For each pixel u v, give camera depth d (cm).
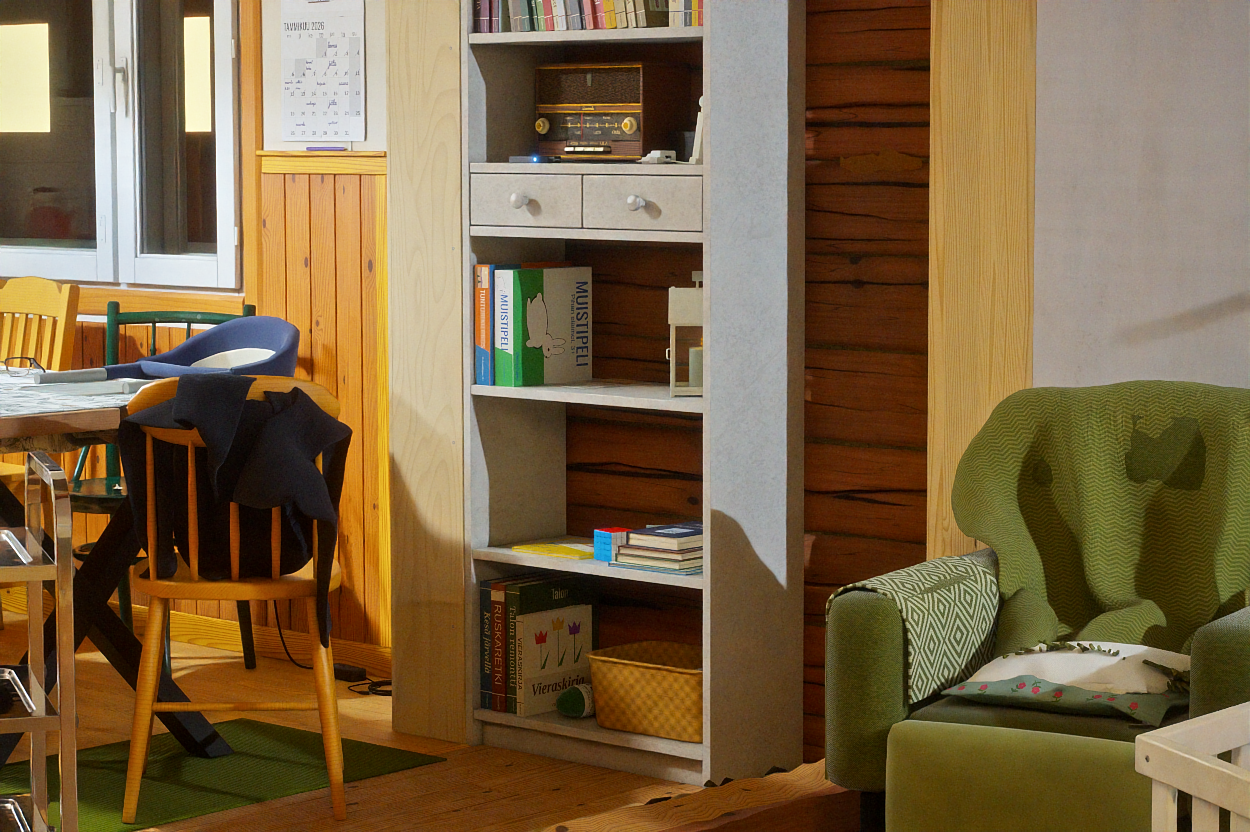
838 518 588.6
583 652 622.3
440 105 610.8
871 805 440.6
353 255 693.9
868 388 581.1
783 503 586.6
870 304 579.2
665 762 586.4
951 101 546.6
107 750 613.2
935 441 555.9
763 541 582.6
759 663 584.1
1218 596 471.0
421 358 620.0
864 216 579.3
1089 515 481.3
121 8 743.3
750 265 574.3
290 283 709.5
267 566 552.1
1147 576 478.3
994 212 542.0
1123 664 432.4
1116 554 480.2
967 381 548.8
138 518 546.8
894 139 572.2
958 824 425.9
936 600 448.0
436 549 621.1
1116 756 413.9
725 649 575.8
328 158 696.1
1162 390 486.5
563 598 619.6
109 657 591.9
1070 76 528.9
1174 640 468.0
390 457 628.5
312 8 698.6
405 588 628.3
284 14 705.4
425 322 618.4
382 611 695.0
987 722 431.2
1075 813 416.9
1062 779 417.5
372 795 573.4
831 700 439.8
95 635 586.7
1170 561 477.6
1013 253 539.8
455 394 614.0
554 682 616.1
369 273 690.7
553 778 588.2
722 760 577.3
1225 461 472.9
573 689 607.0
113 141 750.7
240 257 722.7
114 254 753.2
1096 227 527.5
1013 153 538.2
